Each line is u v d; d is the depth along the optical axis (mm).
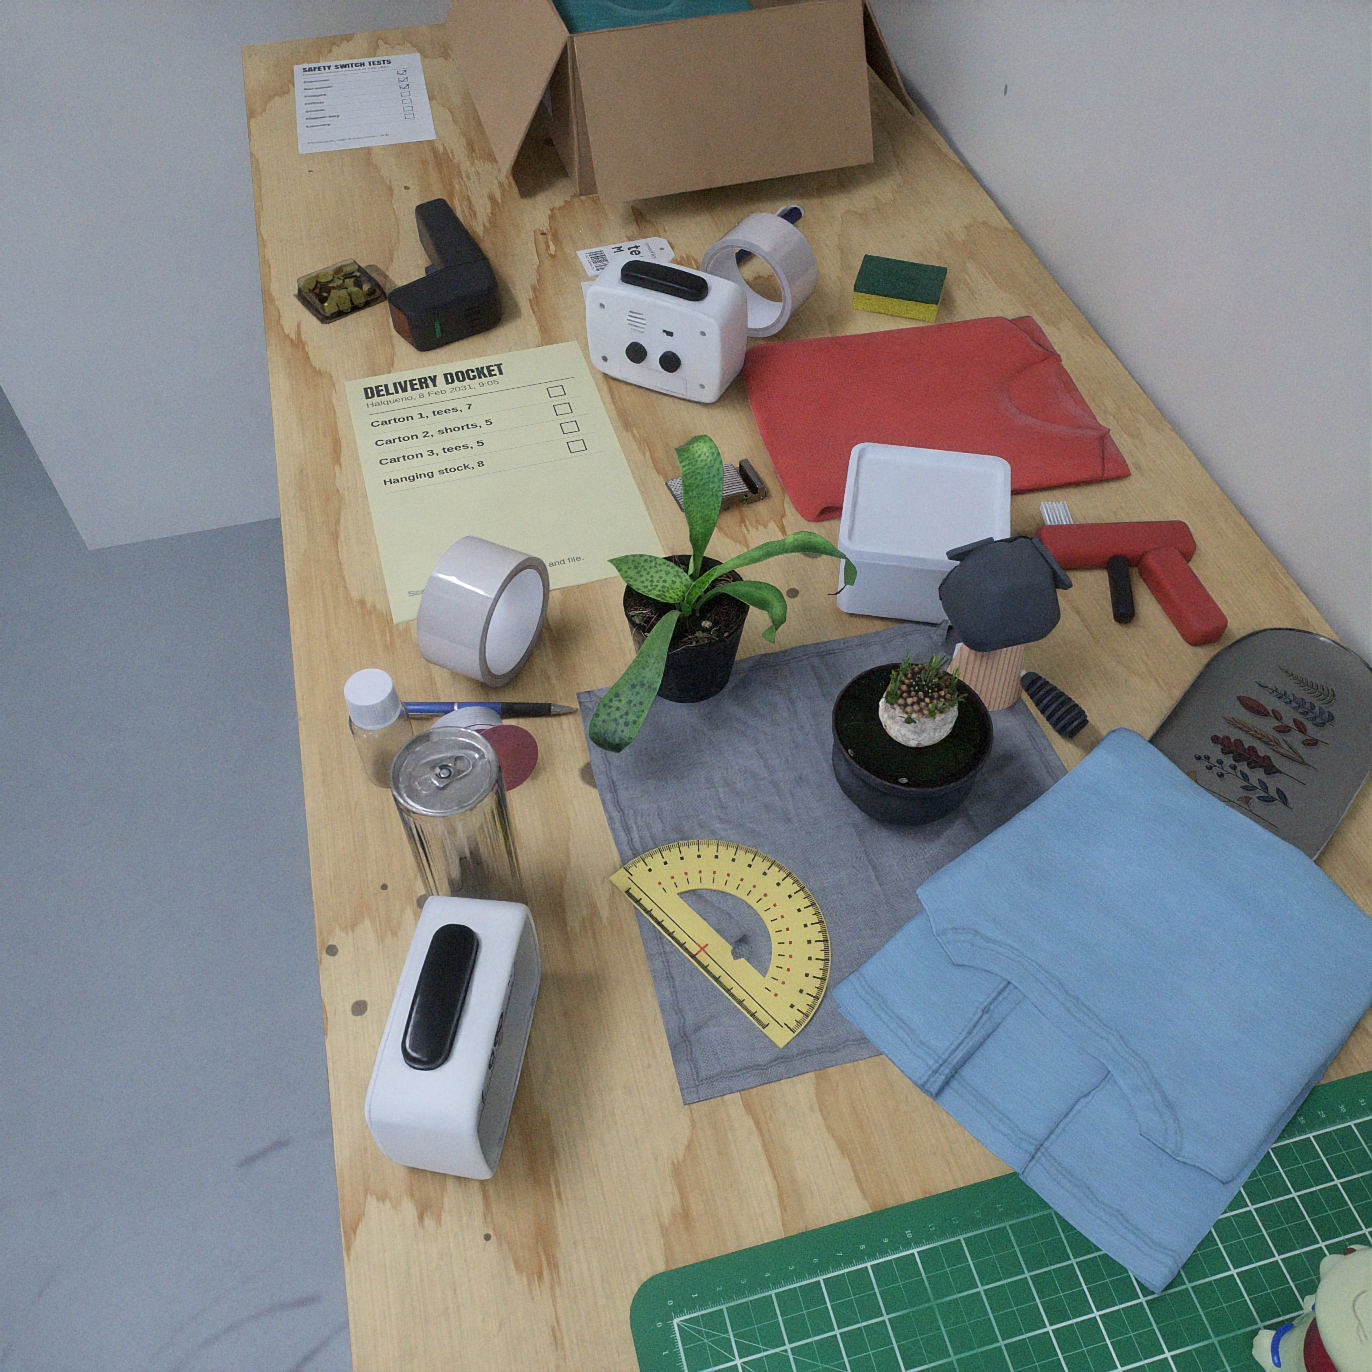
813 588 916
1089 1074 681
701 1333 599
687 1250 626
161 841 1826
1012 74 1190
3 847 1819
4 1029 1642
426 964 611
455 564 801
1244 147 895
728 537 950
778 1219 635
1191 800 762
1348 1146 656
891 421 1025
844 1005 698
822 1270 617
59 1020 1650
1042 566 765
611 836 780
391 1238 629
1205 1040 686
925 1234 628
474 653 797
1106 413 1045
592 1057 690
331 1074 683
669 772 810
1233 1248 624
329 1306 1431
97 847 1819
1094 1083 678
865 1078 682
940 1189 645
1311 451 891
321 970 722
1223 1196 636
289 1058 1617
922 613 879
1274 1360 575
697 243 1208
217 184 1773
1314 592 918
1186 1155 643
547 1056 690
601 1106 672
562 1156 655
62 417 1992
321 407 1048
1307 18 812
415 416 1039
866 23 1251
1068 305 1144
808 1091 678
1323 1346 538
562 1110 671
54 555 2199
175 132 1704
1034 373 1072
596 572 925
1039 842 758
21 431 2414
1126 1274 616
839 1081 681
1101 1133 655
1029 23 1142
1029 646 881
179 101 1674
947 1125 666
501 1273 619
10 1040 1632
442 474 993
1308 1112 667
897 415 1030
